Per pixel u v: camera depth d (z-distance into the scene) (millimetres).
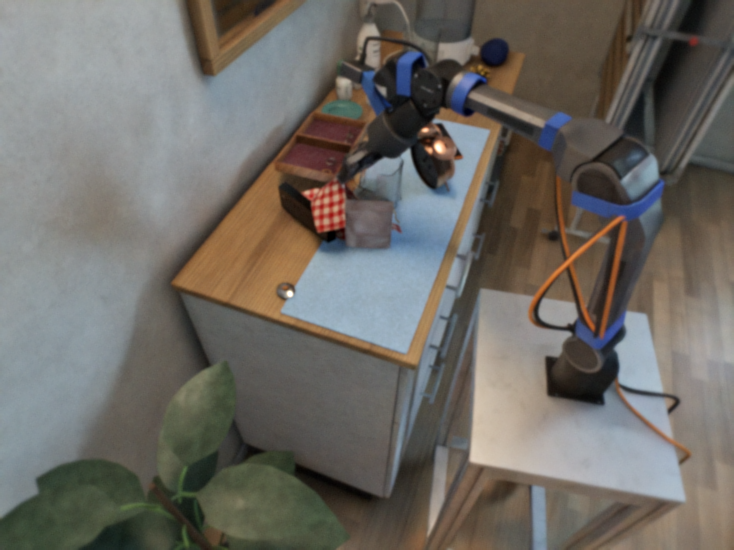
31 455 737
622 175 555
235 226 1034
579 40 2444
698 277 2112
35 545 558
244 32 924
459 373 1155
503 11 2477
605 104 1968
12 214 603
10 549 558
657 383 844
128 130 747
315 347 926
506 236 2263
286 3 1024
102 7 642
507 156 2674
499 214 2362
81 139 670
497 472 768
